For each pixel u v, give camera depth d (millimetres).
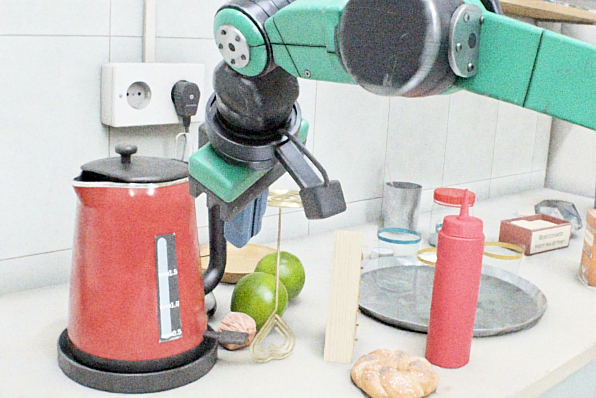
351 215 1355
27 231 917
